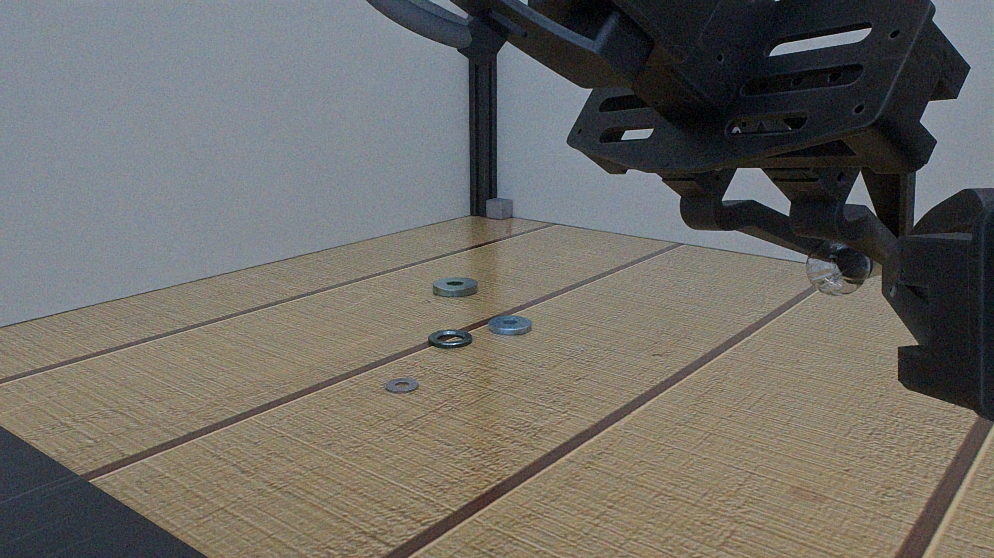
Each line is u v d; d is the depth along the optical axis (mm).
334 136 1052
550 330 774
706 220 327
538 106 1199
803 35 265
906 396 630
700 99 272
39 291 803
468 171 1264
